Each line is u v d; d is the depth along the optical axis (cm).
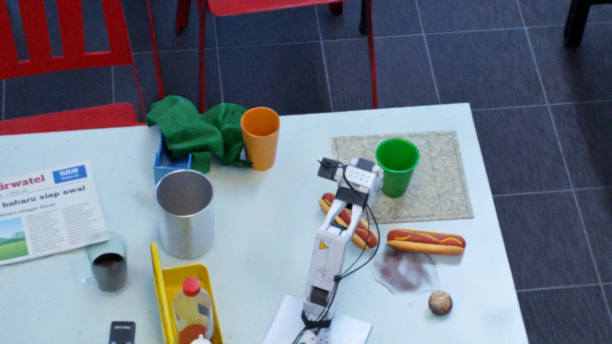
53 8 400.0
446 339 246.3
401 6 404.1
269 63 388.7
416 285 253.2
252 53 390.9
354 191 233.0
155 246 236.7
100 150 271.3
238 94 381.2
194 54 390.1
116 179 267.0
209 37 394.4
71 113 317.8
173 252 254.5
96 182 266.4
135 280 252.5
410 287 252.9
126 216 261.5
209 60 388.8
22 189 263.9
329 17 400.6
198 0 342.9
